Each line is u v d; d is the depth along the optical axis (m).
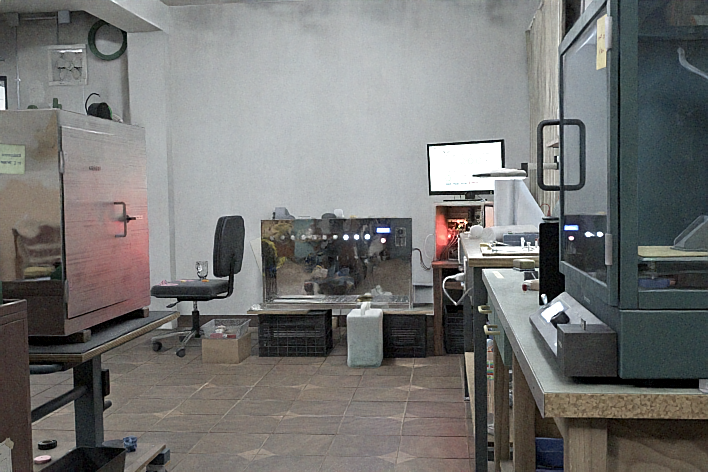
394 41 6.229
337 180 6.340
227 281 5.653
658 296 0.927
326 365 4.968
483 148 5.228
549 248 1.636
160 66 6.318
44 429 3.686
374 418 3.769
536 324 1.269
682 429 0.940
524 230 3.146
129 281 2.531
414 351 5.139
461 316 5.239
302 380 4.573
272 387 4.419
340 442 3.412
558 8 4.261
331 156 6.335
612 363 0.951
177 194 6.495
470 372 3.629
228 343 5.061
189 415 3.879
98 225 2.310
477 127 6.194
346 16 6.261
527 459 1.716
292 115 6.352
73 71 6.563
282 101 6.355
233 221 5.447
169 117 6.419
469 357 3.961
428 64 6.210
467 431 3.544
